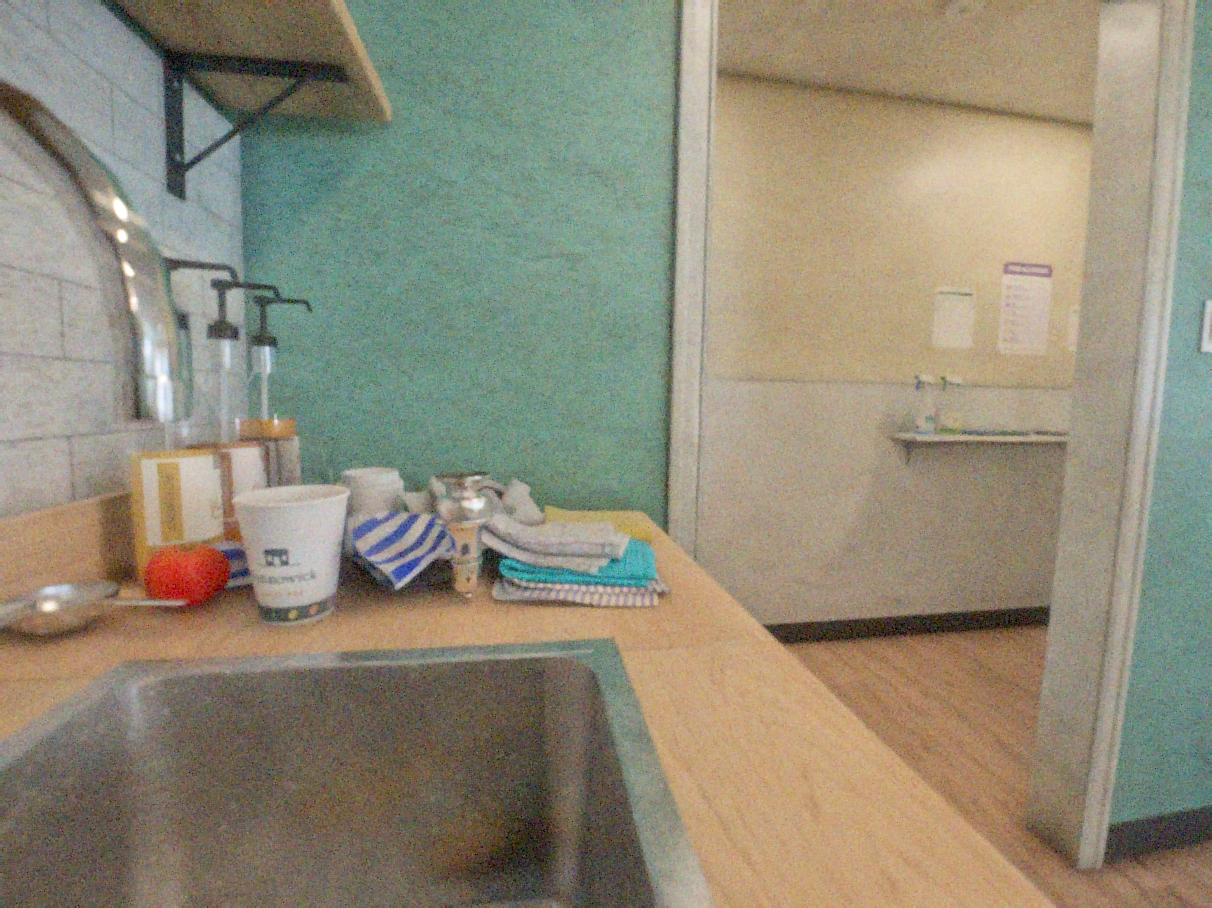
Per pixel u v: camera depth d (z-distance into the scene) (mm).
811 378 2224
